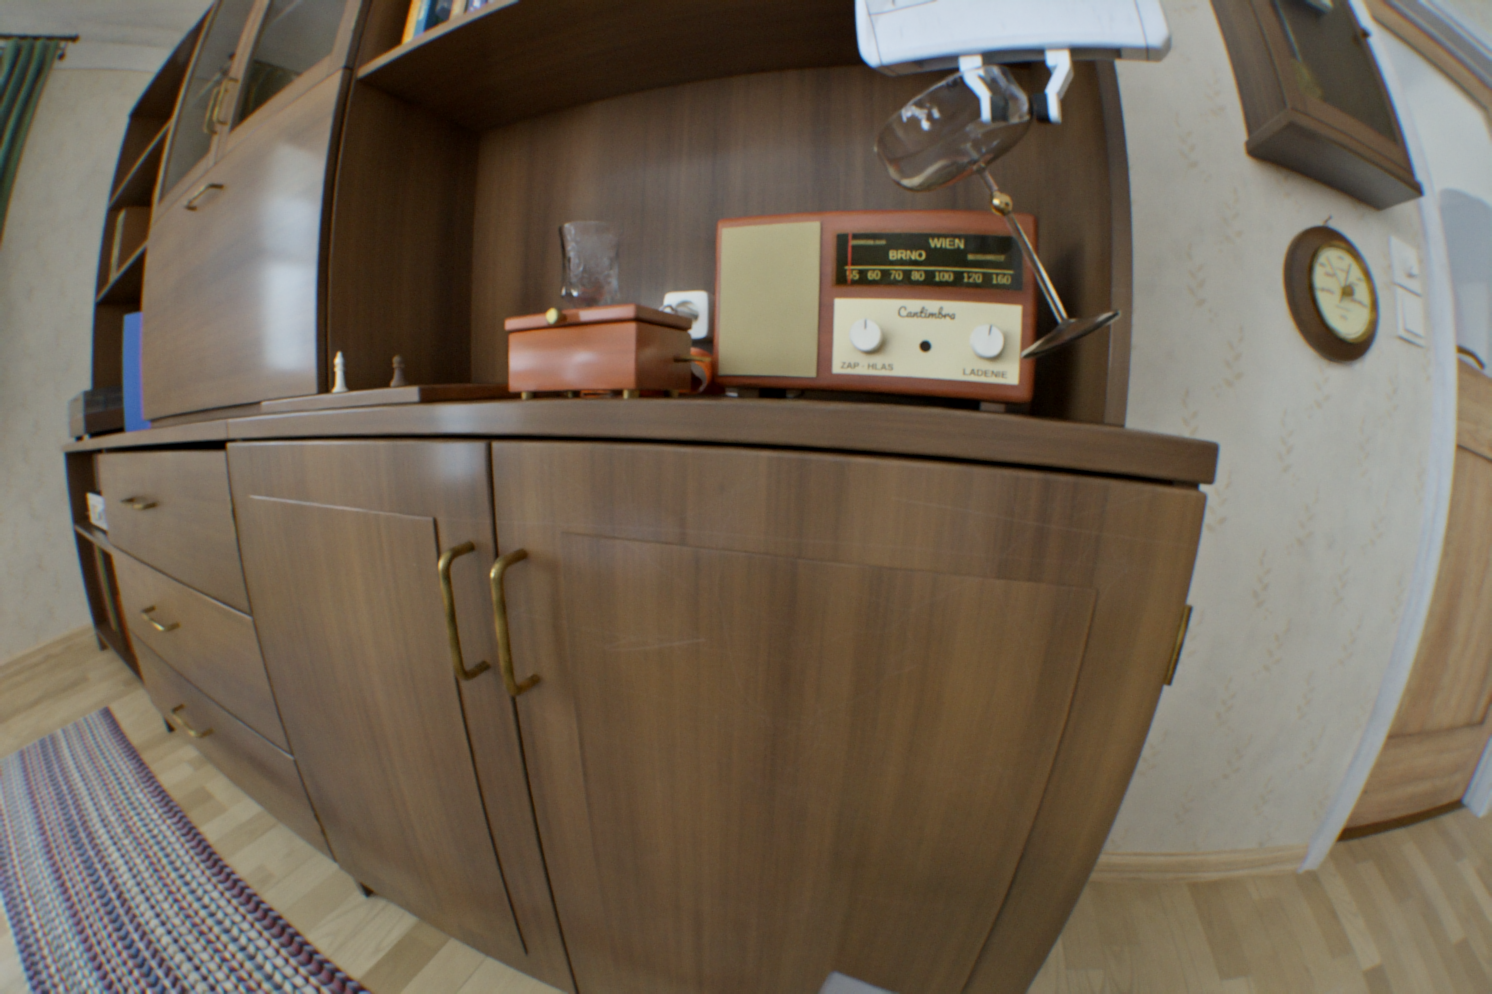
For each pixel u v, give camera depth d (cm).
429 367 80.3
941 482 29.2
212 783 84.5
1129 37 19.0
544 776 43.7
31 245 69.7
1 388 74.4
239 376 67.8
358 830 58.6
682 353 44.5
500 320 85.7
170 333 75.5
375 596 44.9
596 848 43.7
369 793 54.6
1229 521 60.8
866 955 38.2
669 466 33.7
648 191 73.6
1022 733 30.5
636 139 72.1
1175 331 58.2
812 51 58.2
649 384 40.7
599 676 38.7
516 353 42.9
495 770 45.6
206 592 60.1
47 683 90.9
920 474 29.5
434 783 49.0
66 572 115.6
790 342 51.8
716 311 54.1
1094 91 33.3
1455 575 50.5
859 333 48.0
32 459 96.0
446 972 60.3
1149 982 54.1
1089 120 36.1
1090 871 31.3
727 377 55.2
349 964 56.7
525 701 42.1
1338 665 57.3
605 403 34.9
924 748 32.7
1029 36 22.5
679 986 46.2
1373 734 54.1
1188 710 67.7
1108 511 26.7
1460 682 51.0
